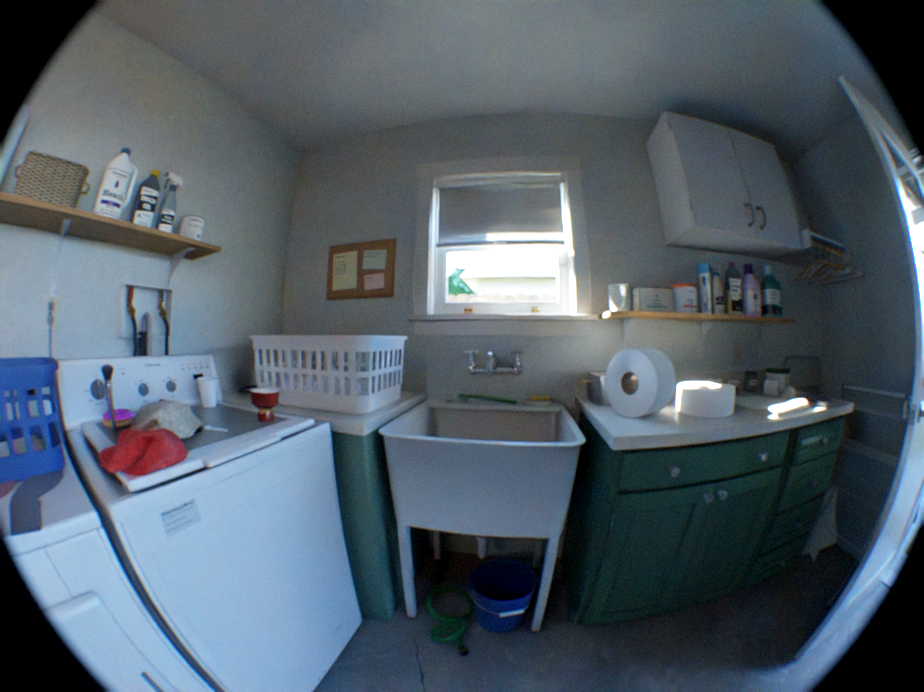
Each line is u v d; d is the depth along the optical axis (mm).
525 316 1347
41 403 147
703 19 426
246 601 404
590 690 483
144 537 237
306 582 624
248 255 1343
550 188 1379
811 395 735
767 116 755
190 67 619
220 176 1059
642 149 1256
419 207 1470
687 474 705
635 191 1276
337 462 917
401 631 853
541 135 1363
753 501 638
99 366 470
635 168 1270
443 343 1465
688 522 701
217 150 993
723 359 1189
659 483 724
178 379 781
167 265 863
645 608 706
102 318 570
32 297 235
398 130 1516
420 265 1468
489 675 631
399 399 1265
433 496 877
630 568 730
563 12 661
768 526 621
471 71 1078
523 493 823
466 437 1392
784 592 466
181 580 273
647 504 729
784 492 600
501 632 852
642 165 1261
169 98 605
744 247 1031
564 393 1357
